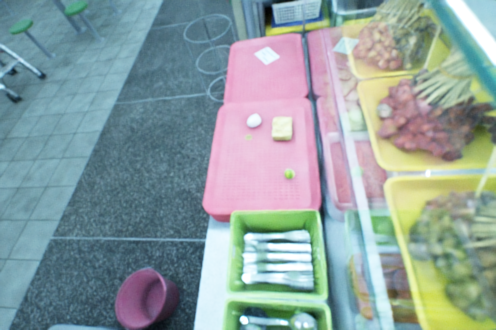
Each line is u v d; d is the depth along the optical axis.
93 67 2.978
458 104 0.340
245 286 0.663
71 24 3.483
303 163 0.746
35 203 1.996
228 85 1.041
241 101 0.998
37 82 3.038
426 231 0.311
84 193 1.956
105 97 2.600
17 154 2.370
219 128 0.870
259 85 1.029
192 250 1.546
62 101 2.711
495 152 0.241
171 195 1.793
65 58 3.238
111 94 2.608
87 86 2.778
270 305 0.549
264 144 0.812
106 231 1.734
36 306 1.542
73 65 3.097
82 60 3.122
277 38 1.164
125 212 1.789
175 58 2.746
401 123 0.383
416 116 0.367
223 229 0.763
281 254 0.690
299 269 0.600
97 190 1.947
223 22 2.969
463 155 0.389
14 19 4.395
